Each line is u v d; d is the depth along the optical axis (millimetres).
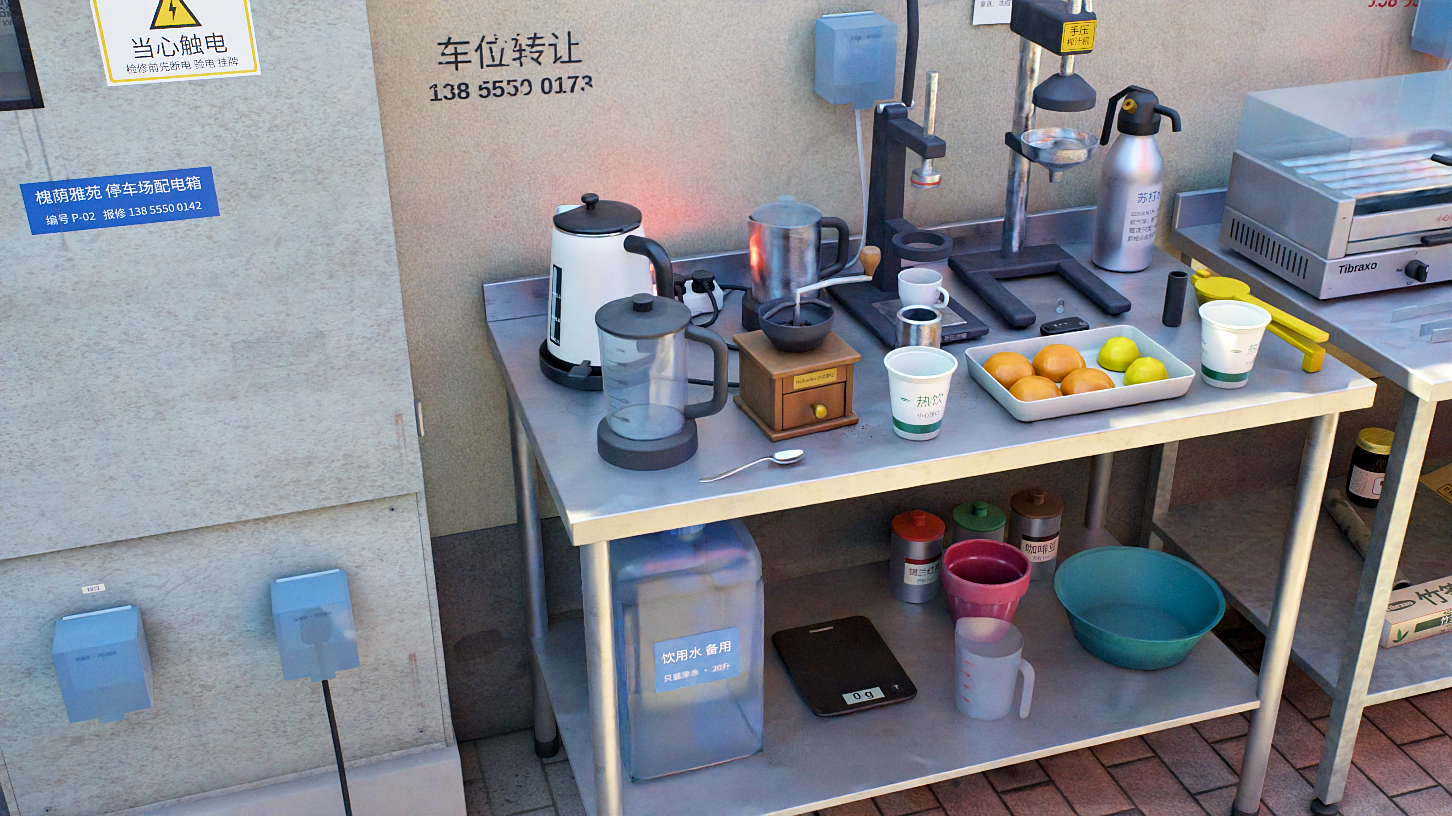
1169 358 1986
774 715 2225
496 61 2054
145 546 1896
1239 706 2243
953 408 1924
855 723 2207
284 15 1646
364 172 1750
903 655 2353
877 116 2127
